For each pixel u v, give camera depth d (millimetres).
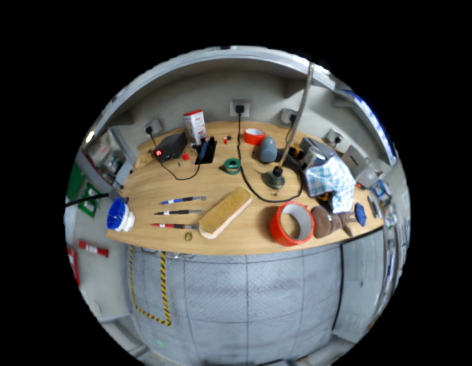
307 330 622
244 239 249
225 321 780
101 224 531
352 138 246
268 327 734
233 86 191
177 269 991
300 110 98
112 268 600
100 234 497
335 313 641
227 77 137
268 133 437
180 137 320
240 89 208
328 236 252
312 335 545
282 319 770
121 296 544
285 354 432
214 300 884
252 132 409
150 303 751
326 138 369
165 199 289
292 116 276
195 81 130
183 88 150
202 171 331
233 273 1009
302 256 1069
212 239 242
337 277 910
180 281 940
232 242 246
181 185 309
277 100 245
